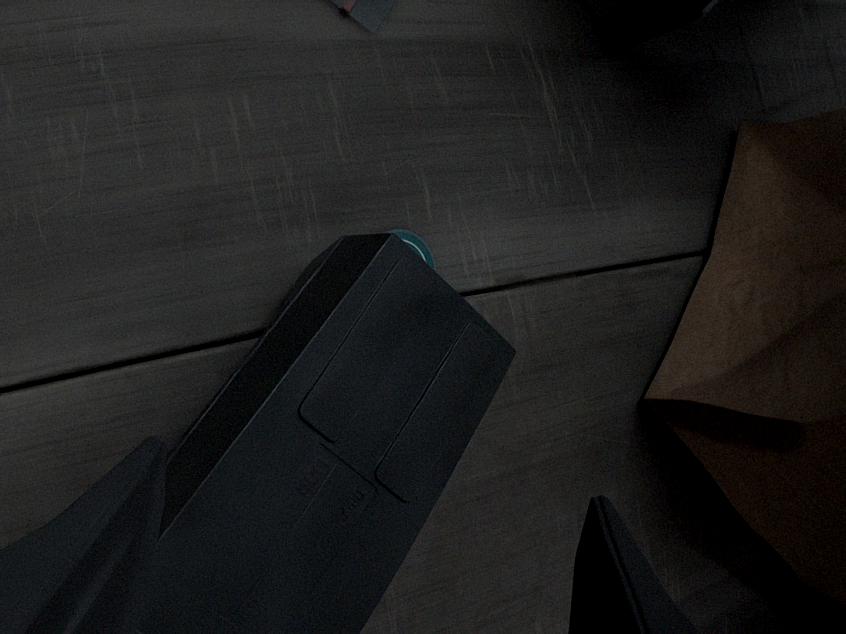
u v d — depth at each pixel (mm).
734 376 285
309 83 271
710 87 333
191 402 260
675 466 323
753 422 261
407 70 282
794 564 343
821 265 279
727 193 326
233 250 264
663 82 323
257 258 266
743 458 287
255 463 197
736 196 322
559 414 302
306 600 201
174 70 257
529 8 299
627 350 313
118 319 253
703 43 333
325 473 202
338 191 274
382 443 206
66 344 249
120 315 254
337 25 273
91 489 121
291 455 199
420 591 286
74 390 250
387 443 207
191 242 260
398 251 207
